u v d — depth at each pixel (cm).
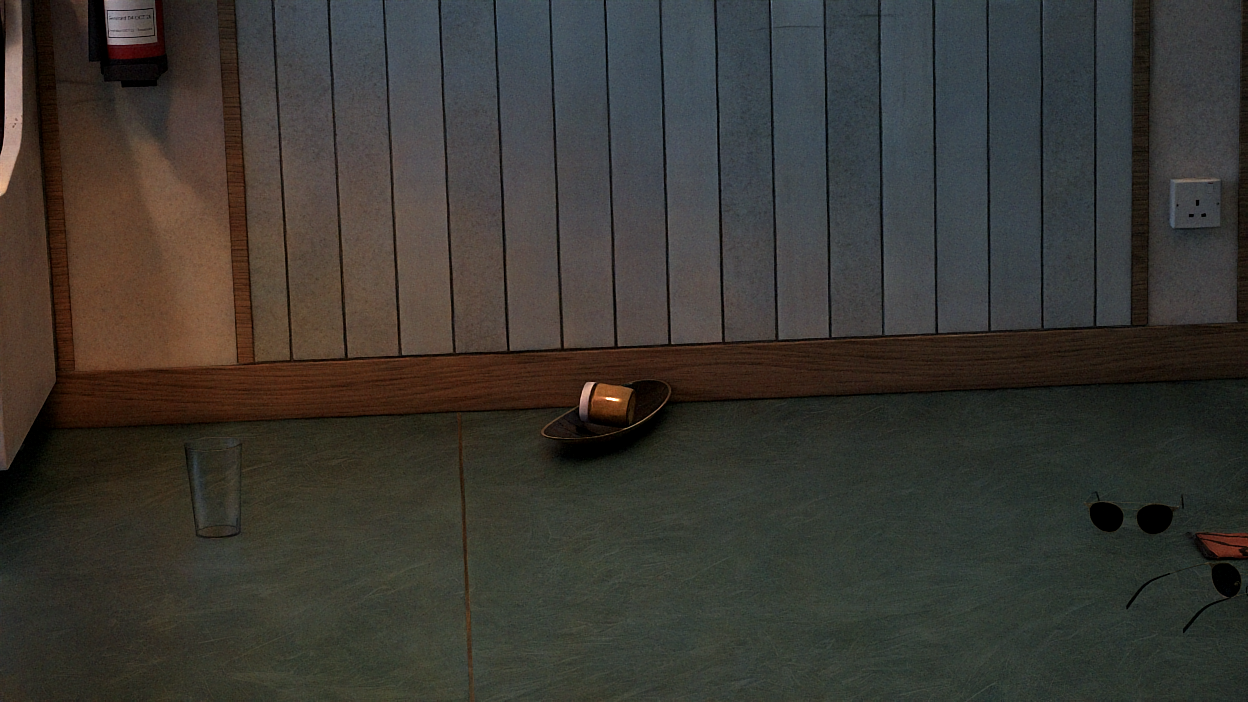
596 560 434.3
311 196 518.5
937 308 529.9
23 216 487.3
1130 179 527.1
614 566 431.0
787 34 517.9
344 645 398.4
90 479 488.7
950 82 521.5
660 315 526.8
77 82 512.6
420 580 426.9
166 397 523.5
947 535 441.6
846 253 526.7
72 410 523.0
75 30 510.7
